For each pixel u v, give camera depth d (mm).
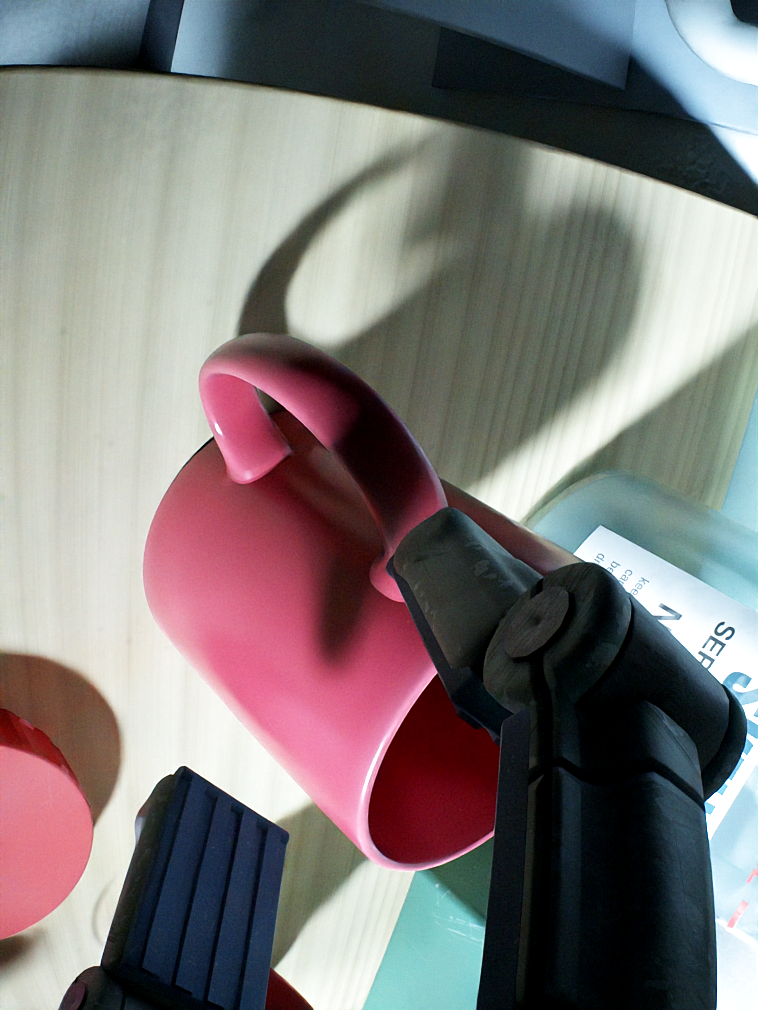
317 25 665
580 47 397
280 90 181
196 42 838
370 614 156
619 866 51
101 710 224
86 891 249
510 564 94
